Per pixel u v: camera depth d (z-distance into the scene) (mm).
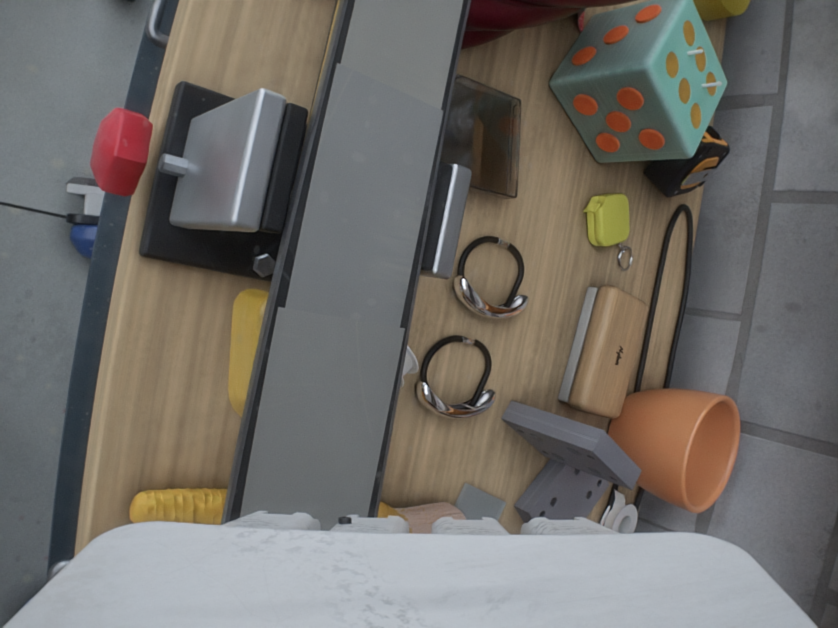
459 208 316
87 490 332
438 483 488
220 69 341
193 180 293
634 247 616
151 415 342
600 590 60
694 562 65
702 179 593
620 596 59
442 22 291
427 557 67
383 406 298
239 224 246
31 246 1003
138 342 332
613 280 599
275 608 57
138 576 61
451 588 61
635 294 627
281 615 56
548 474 559
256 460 260
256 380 256
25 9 938
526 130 499
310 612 56
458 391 488
